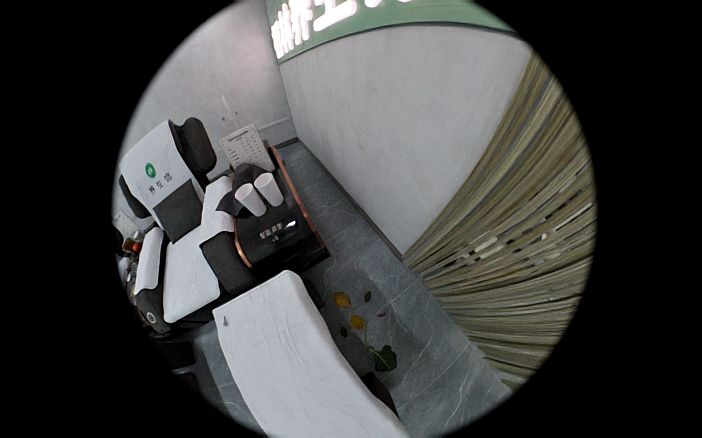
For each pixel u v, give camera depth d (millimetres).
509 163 174
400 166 515
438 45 171
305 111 1076
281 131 1665
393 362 553
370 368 544
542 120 92
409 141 417
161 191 472
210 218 517
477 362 464
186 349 391
